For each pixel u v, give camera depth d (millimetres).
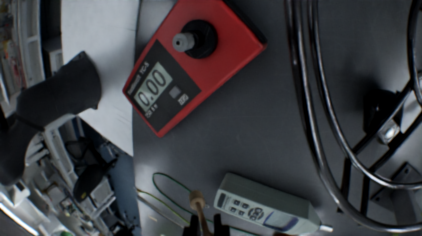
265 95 227
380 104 121
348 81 169
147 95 258
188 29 176
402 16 93
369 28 127
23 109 240
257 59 210
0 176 176
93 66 400
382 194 190
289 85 207
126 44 324
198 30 171
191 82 216
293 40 71
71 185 1991
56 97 316
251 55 172
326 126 206
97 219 2924
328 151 219
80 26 364
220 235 124
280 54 195
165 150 370
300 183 264
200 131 303
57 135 1541
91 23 341
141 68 240
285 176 271
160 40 206
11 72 1131
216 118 277
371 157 188
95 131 2387
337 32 151
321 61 107
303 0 152
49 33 1418
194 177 371
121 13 293
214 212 409
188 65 207
